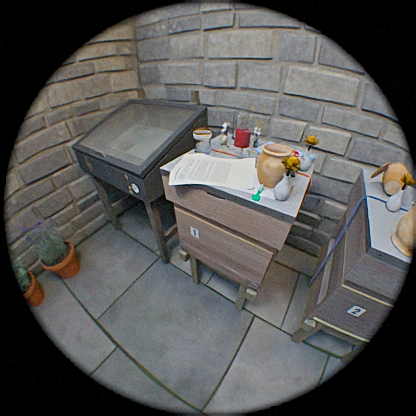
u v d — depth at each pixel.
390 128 0.719
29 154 0.937
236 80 1.017
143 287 1.193
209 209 0.654
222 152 0.781
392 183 0.522
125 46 1.162
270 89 0.946
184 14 0.921
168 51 1.130
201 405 0.708
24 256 1.075
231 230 0.682
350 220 0.627
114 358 0.856
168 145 0.864
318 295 0.714
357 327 0.585
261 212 0.530
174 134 0.900
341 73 0.731
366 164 0.886
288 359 0.868
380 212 0.490
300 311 1.070
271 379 0.798
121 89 1.295
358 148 0.858
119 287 1.184
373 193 0.567
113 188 1.587
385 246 0.391
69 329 0.942
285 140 1.072
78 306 1.062
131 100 1.277
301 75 0.824
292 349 0.906
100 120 1.257
